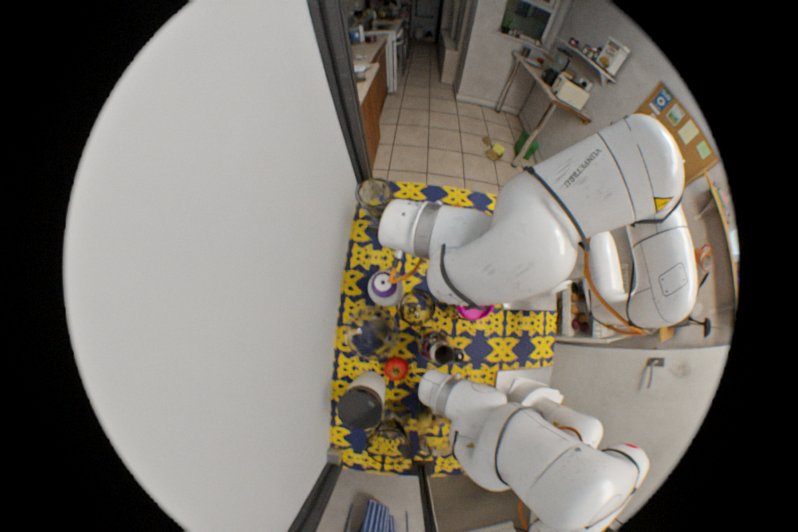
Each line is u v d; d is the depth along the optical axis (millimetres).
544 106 1381
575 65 704
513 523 767
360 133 363
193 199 91
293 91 167
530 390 371
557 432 113
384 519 437
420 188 575
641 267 102
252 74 96
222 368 124
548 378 430
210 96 69
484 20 845
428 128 1815
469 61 1402
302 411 281
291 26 97
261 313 195
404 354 470
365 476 867
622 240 757
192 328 97
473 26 952
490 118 1902
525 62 1004
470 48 1232
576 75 759
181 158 69
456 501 967
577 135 1039
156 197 57
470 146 1760
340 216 446
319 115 250
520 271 131
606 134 71
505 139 1813
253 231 172
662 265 73
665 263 70
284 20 81
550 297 486
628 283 698
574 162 99
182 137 62
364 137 398
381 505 524
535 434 124
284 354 243
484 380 451
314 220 317
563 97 789
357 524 437
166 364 64
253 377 169
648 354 398
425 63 2290
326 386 413
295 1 69
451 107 1928
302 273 295
